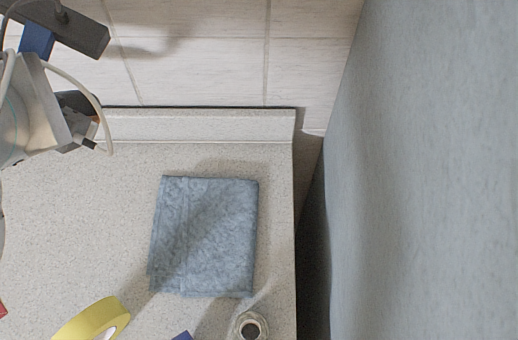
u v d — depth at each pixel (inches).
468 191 14.34
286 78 35.54
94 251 39.56
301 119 41.03
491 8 12.99
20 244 39.66
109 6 28.75
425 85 17.94
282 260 39.49
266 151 42.02
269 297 38.68
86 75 35.20
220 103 38.71
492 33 12.93
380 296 24.11
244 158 41.83
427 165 17.70
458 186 15.03
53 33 23.49
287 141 42.12
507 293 12.12
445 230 16.03
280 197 40.92
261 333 36.02
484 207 13.34
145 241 39.82
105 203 40.65
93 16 29.53
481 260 13.51
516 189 11.73
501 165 12.44
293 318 38.26
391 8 22.39
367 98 27.00
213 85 36.38
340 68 34.41
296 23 30.09
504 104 12.30
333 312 37.99
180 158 41.78
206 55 33.06
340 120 35.28
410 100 19.64
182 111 38.64
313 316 50.33
